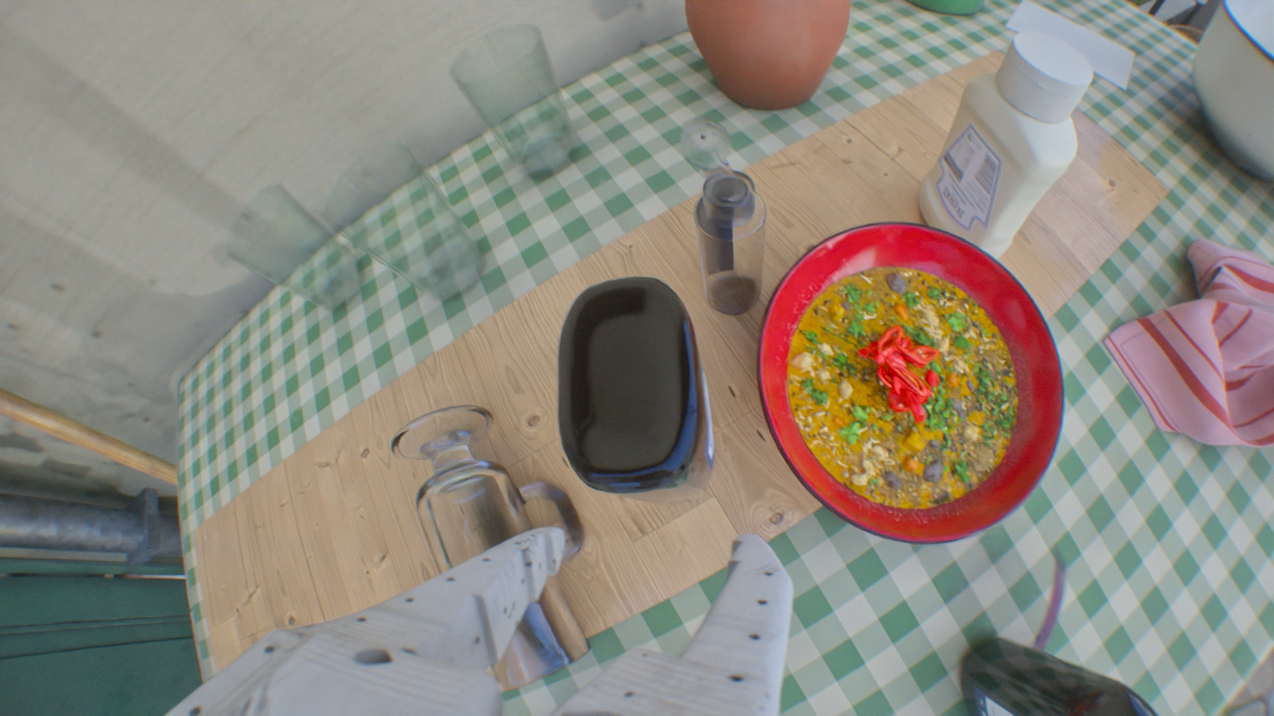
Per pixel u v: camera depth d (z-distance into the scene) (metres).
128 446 0.340
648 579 0.229
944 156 0.223
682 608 0.221
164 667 0.604
